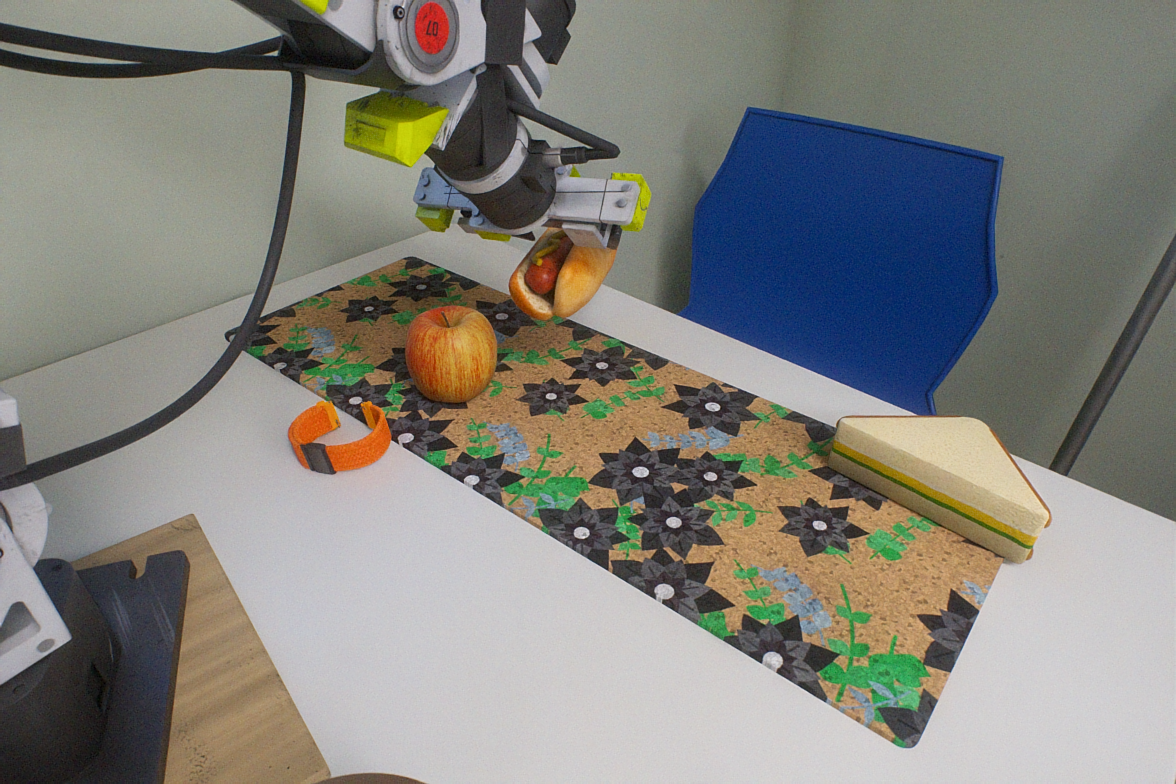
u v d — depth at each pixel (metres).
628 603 0.411
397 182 0.796
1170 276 0.912
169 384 0.579
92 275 0.615
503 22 0.360
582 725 0.352
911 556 0.437
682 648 0.388
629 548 0.439
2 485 0.254
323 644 0.387
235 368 0.598
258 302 0.375
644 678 0.373
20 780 0.300
